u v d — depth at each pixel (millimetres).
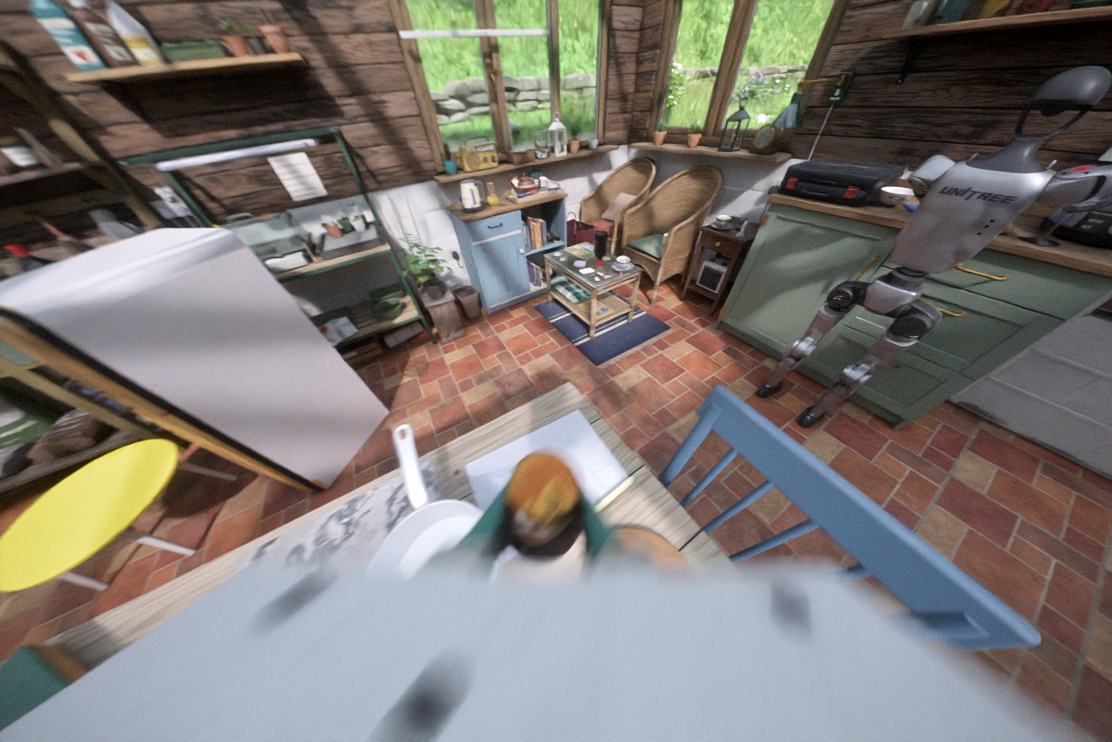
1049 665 725
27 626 958
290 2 1196
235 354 921
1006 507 1032
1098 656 719
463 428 1533
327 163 1582
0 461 1222
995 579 882
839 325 1339
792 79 5003
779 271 1481
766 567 983
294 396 1125
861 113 1285
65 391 1140
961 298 979
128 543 1182
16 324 583
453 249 2246
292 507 1272
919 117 1147
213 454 1514
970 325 988
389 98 1554
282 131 1418
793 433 1355
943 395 1114
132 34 994
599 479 537
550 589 53
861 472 1191
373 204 1810
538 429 631
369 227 1736
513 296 2356
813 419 1344
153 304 729
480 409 1622
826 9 6823
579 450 585
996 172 665
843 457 1246
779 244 1430
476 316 2323
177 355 788
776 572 58
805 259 1359
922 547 286
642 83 2151
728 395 458
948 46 1016
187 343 805
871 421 1363
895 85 1166
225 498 1322
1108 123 817
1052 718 655
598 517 97
